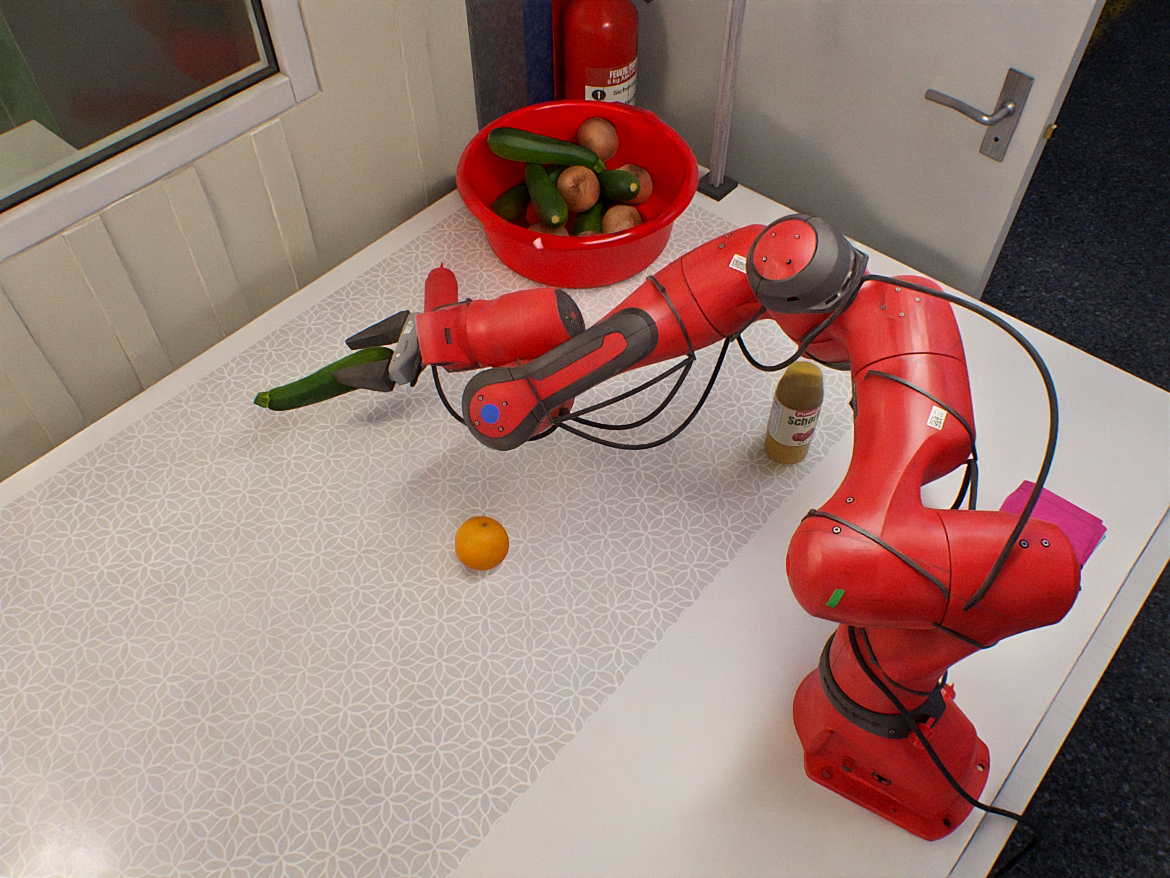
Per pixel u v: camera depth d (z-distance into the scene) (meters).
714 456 1.401
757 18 1.831
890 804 1.085
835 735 1.065
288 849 1.062
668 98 2.124
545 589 1.263
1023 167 1.600
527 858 1.057
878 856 1.060
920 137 1.711
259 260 1.736
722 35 1.916
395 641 1.217
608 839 1.069
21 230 1.381
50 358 1.515
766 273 0.991
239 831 1.073
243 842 1.066
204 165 1.550
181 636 1.221
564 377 1.129
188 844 1.065
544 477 1.377
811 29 1.756
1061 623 1.237
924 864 1.055
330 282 1.630
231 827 1.076
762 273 0.995
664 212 1.524
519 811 1.088
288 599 1.254
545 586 1.266
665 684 1.183
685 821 1.082
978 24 1.525
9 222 1.363
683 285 1.114
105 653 1.206
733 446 1.413
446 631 1.225
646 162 1.733
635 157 1.745
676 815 1.086
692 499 1.354
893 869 1.051
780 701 1.170
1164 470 1.389
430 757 1.125
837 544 0.856
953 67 1.595
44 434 1.577
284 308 1.591
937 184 1.738
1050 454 0.825
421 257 1.670
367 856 1.057
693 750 1.132
